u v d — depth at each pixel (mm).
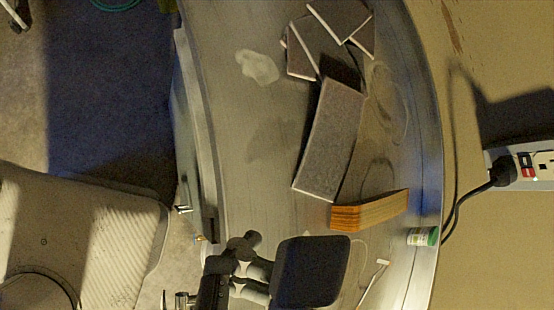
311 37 273
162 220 750
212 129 307
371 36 237
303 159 242
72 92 1356
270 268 99
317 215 223
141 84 1264
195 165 578
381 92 224
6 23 1656
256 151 277
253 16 331
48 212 324
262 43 315
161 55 1281
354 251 176
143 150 1160
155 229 300
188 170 700
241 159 281
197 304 102
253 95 299
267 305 95
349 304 138
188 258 944
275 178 259
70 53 1437
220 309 91
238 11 341
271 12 324
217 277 114
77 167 1222
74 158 1241
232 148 288
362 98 212
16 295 222
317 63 261
